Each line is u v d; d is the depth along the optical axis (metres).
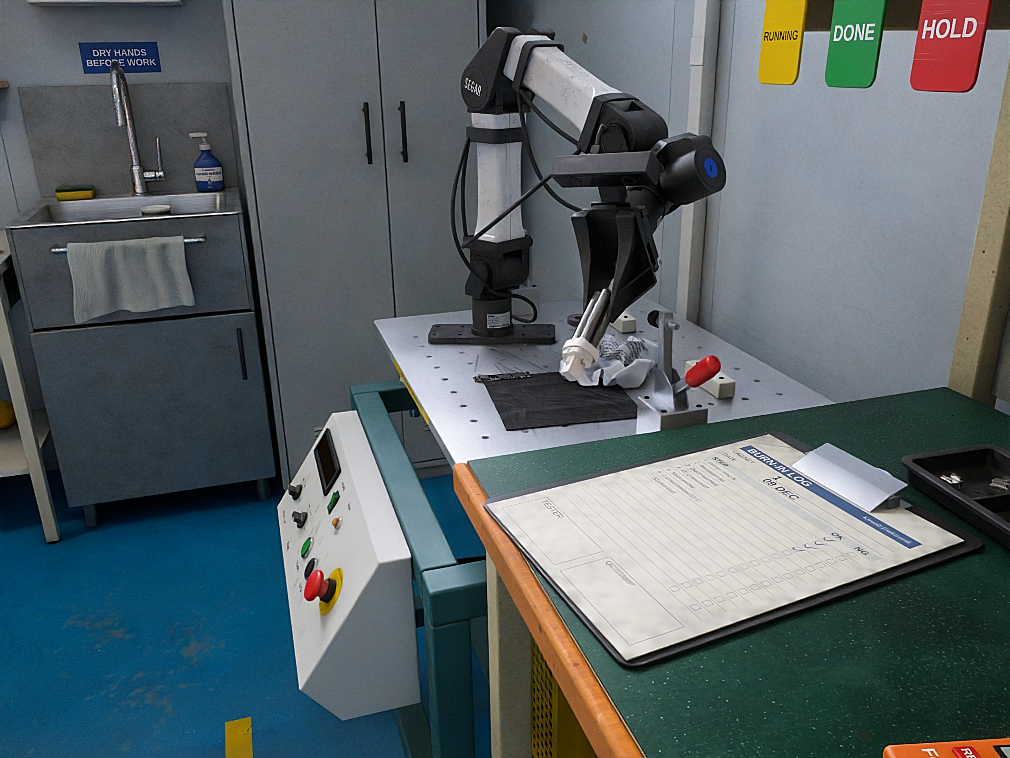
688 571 0.593
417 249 2.285
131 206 2.352
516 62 1.099
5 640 1.858
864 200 1.109
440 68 2.141
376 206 2.212
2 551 2.198
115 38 2.292
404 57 2.106
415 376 1.172
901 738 0.452
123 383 2.154
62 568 2.120
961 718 0.465
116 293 2.037
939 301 1.008
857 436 0.806
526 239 1.253
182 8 2.316
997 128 0.822
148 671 1.757
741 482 0.714
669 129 1.580
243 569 2.103
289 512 1.326
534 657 1.173
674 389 0.929
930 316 1.025
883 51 1.045
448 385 1.138
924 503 0.685
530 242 1.260
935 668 0.503
